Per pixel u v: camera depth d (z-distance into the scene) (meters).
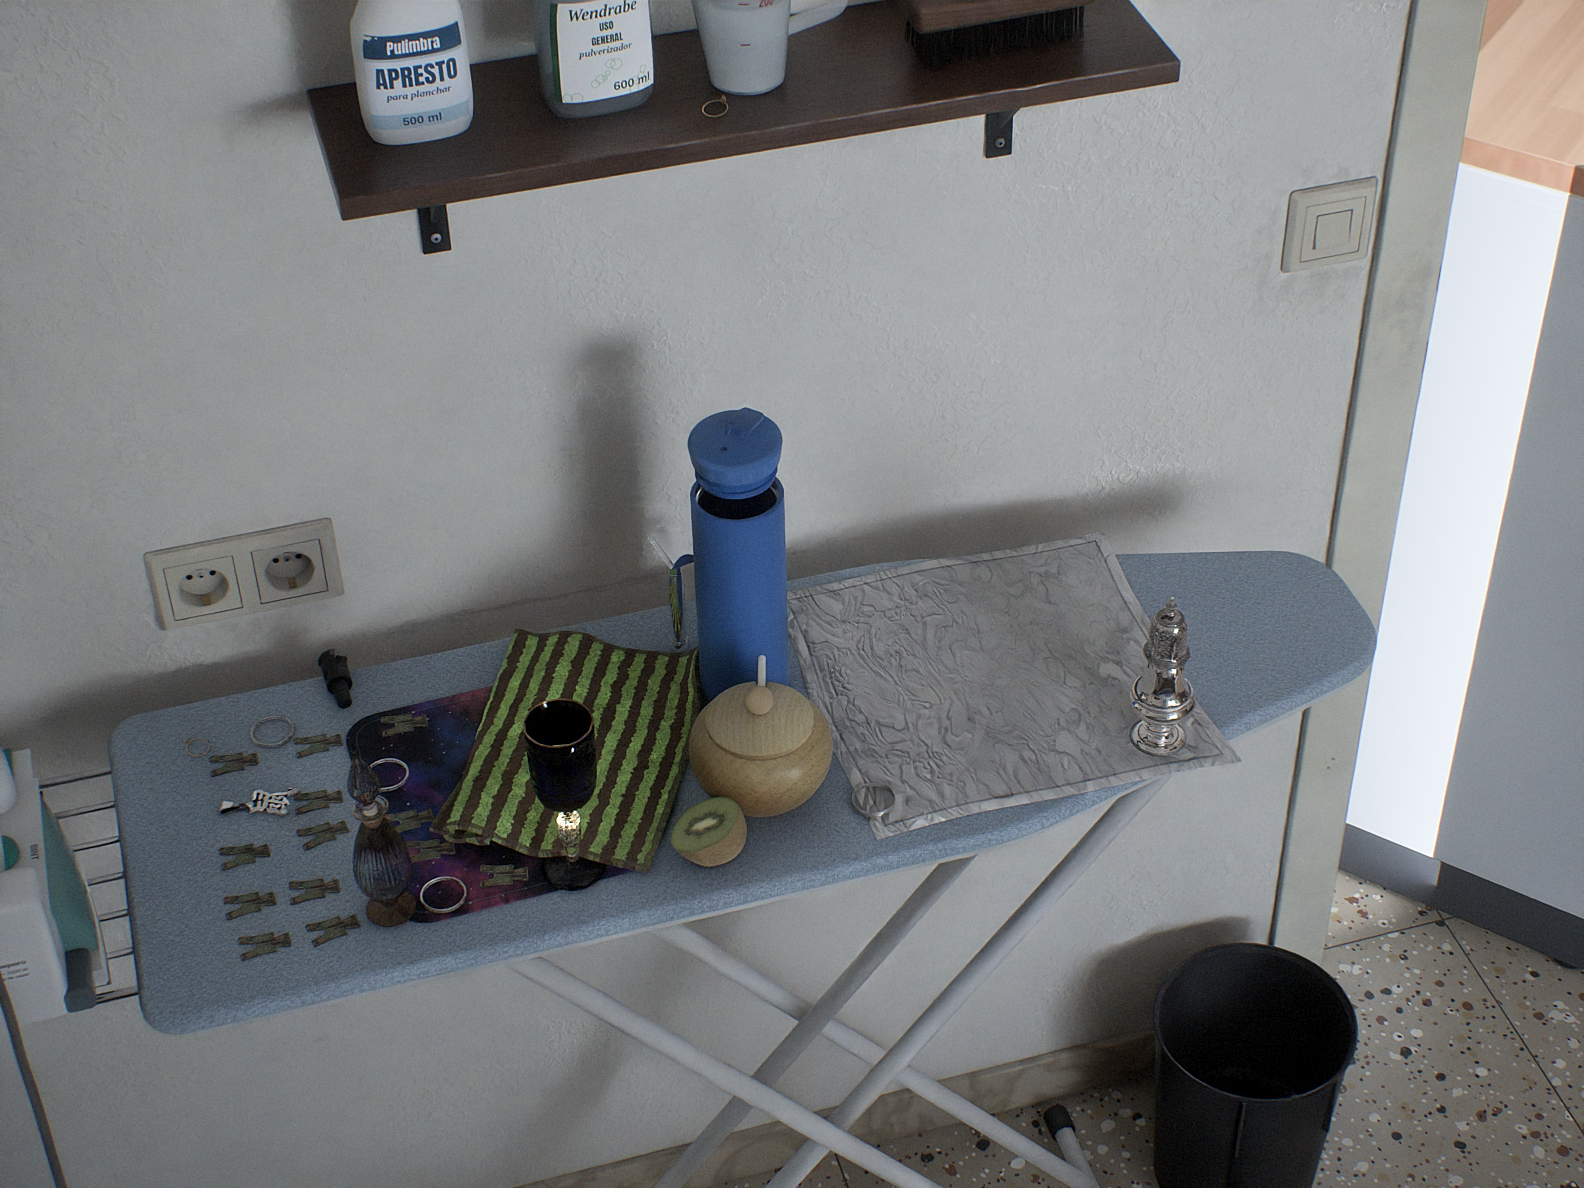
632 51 1.787
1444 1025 2.936
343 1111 2.545
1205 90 2.082
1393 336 2.296
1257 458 2.357
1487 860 2.953
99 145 1.829
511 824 1.953
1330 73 2.109
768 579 1.984
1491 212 2.476
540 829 1.960
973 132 2.041
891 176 2.044
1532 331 2.525
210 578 2.103
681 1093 2.683
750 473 1.910
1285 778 2.654
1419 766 2.930
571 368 2.069
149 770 2.026
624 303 2.045
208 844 1.963
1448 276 2.542
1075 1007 2.790
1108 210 2.129
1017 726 2.051
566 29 1.760
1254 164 2.144
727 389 2.128
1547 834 2.881
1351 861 3.090
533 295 2.015
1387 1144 2.809
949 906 2.623
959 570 2.201
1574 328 2.497
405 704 2.081
